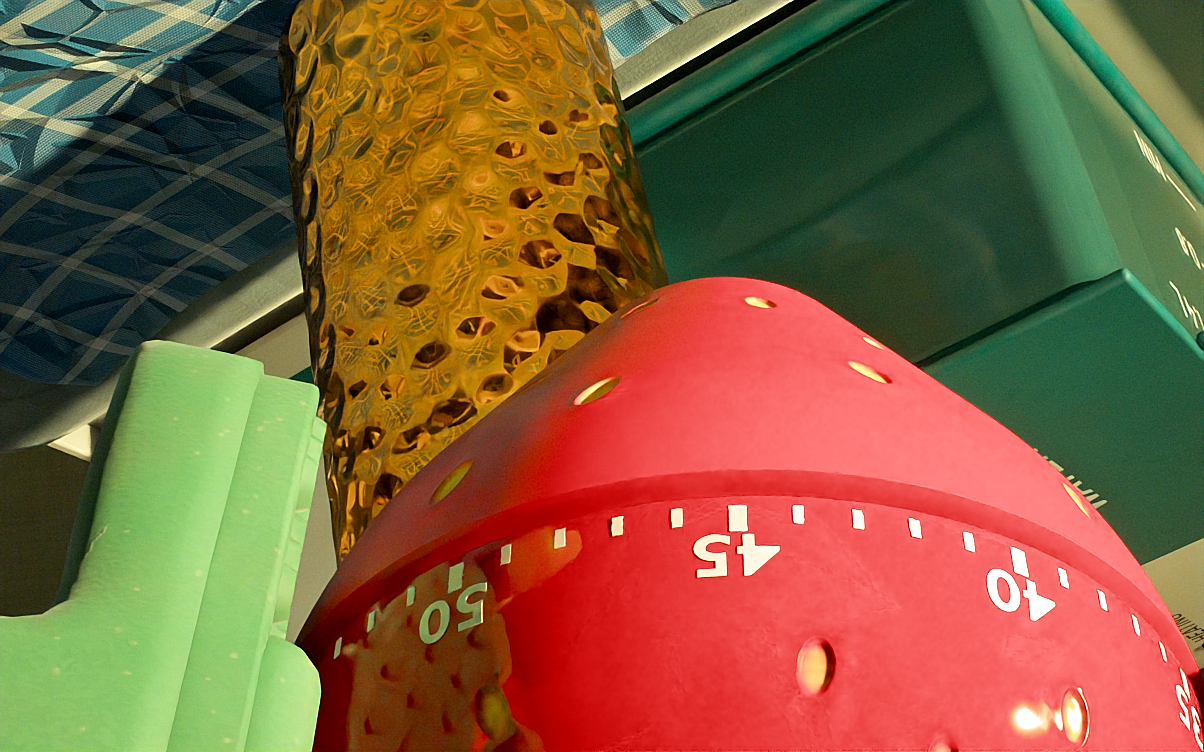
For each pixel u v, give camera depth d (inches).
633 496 4.11
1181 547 21.58
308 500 3.90
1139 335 16.94
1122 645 4.09
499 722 3.85
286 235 19.17
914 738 3.73
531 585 3.98
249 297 20.08
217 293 19.91
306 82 15.64
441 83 14.81
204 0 16.09
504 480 4.25
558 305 13.86
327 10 15.66
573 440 4.28
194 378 3.92
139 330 20.08
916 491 4.09
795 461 4.08
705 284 5.63
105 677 3.21
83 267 19.02
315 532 20.70
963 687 3.79
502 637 3.93
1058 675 3.90
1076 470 19.18
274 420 3.91
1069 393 17.67
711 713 3.72
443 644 4.00
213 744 3.20
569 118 14.98
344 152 14.91
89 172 17.70
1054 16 19.29
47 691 3.16
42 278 19.06
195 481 3.67
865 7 18.69
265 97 17.30
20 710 3.11
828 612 3.82
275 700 3.34
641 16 17.27
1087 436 18.54
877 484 4.07
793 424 4.21
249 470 3.77
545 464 4.23
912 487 4.08
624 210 14.89
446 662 3.97
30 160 17.43
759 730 3.71
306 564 20.65
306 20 15.85
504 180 14.36
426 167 14.47
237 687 3.32
